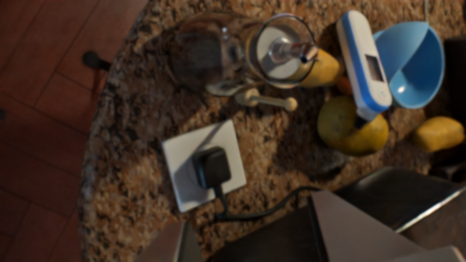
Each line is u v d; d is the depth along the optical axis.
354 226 0.115
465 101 0.663
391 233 0.109
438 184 0.489
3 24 1.094
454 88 0.674
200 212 0.472
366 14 0.579
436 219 0.403
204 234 0.477
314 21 0.534
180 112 0.451
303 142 0.540
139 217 0.437
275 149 0.518
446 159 0.690
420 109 0.653
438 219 0.405
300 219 0.475
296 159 0.536
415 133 0.591
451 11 0.674
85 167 0.417
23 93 1.137
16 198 1.143
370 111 0.476
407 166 0.648
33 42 1.141
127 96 0.421
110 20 1.245
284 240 0.439
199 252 0.138
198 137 0.454
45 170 1.182
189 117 0.456
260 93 0.501
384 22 0.598
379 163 0.615
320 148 0.556
